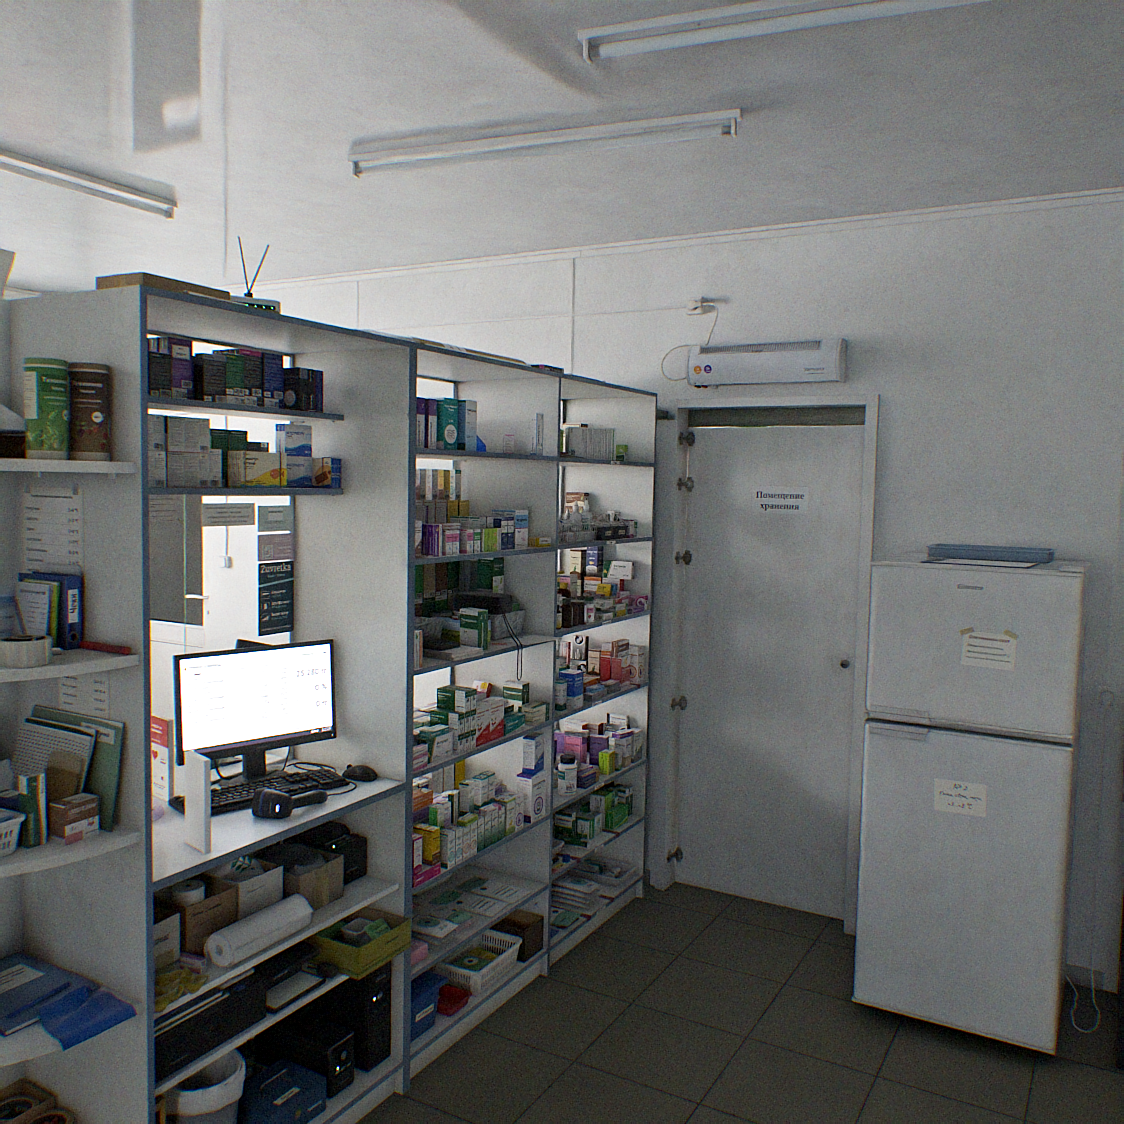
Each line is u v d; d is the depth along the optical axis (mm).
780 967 3658
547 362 4504
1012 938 3071
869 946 3287
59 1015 2018
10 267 2253
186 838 2295
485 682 3586
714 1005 3382
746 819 4225
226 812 2509
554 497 3439
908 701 3184
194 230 4225
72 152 3228
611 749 4183
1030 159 3109
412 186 3527
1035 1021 3052
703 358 4022
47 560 2159
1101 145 2971
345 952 2633
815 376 3821
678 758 4393
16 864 1871
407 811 2804
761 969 3640
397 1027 2853
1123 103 2648
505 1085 2911
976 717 3088
